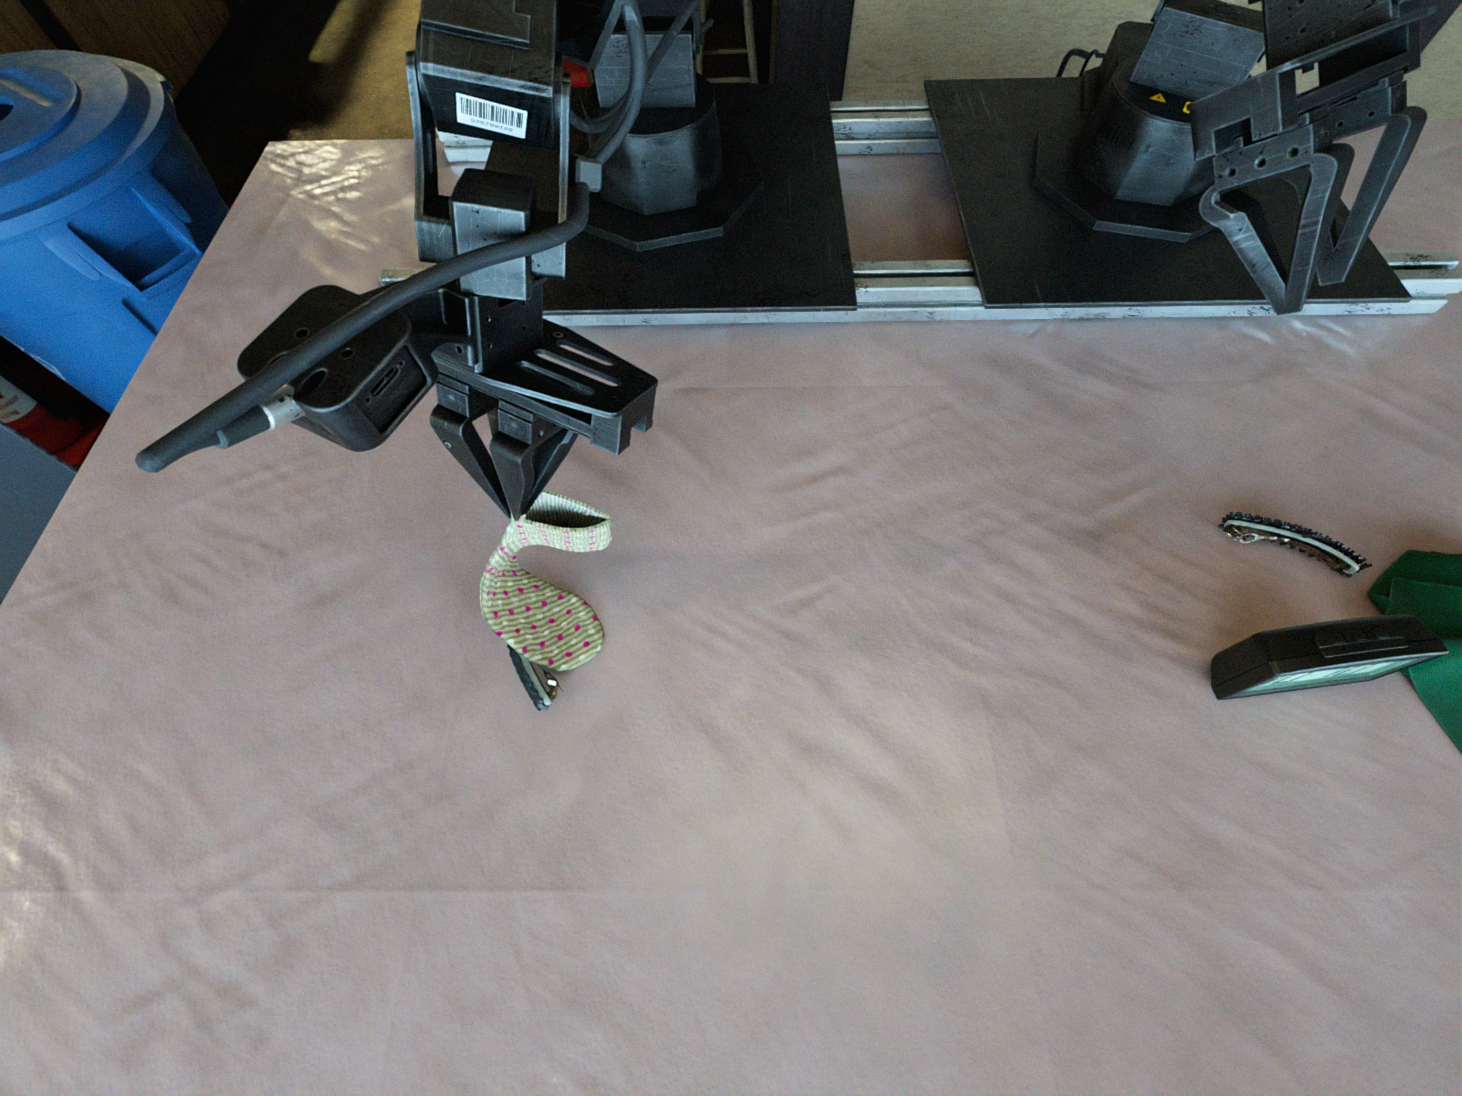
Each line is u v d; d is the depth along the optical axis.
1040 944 0.389
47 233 1.101
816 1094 0.357
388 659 0.482
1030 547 0.517
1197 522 0.525
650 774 0.440
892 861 0.412
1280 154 0.294
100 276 1.150
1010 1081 0.359
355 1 2.932
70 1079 0.366
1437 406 0.577
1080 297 0.585
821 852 0.415
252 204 0.748
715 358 0.621
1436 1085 0.354
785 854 0.415
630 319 0.636
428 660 0.481
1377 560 0.506
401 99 2.533
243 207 0.746
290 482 0.560
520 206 0.245
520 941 0.394
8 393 1.569
